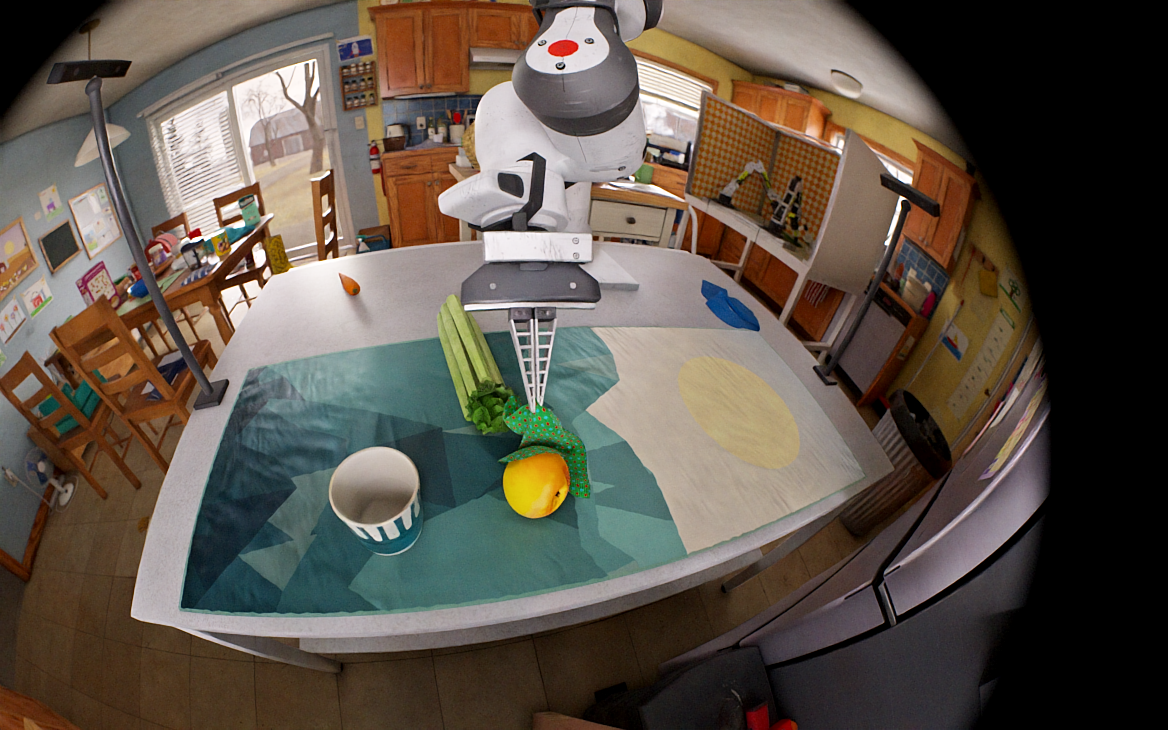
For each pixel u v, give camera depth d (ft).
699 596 3.280
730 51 3.908
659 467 1.375
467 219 0.958
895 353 3.864
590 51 0.429
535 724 2.456
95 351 4.718
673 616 3.178
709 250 9.182
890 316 3.715
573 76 0.480
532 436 1.206
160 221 6.651
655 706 1.306
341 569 1.128
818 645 1.002
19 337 2.714
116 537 3.580
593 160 0.797
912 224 2.366
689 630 3.053
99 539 3.505
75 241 3.861
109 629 2.667
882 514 2.840
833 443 1.434
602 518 1.241
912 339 3.562
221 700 2.509
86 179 3.389
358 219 8.936
